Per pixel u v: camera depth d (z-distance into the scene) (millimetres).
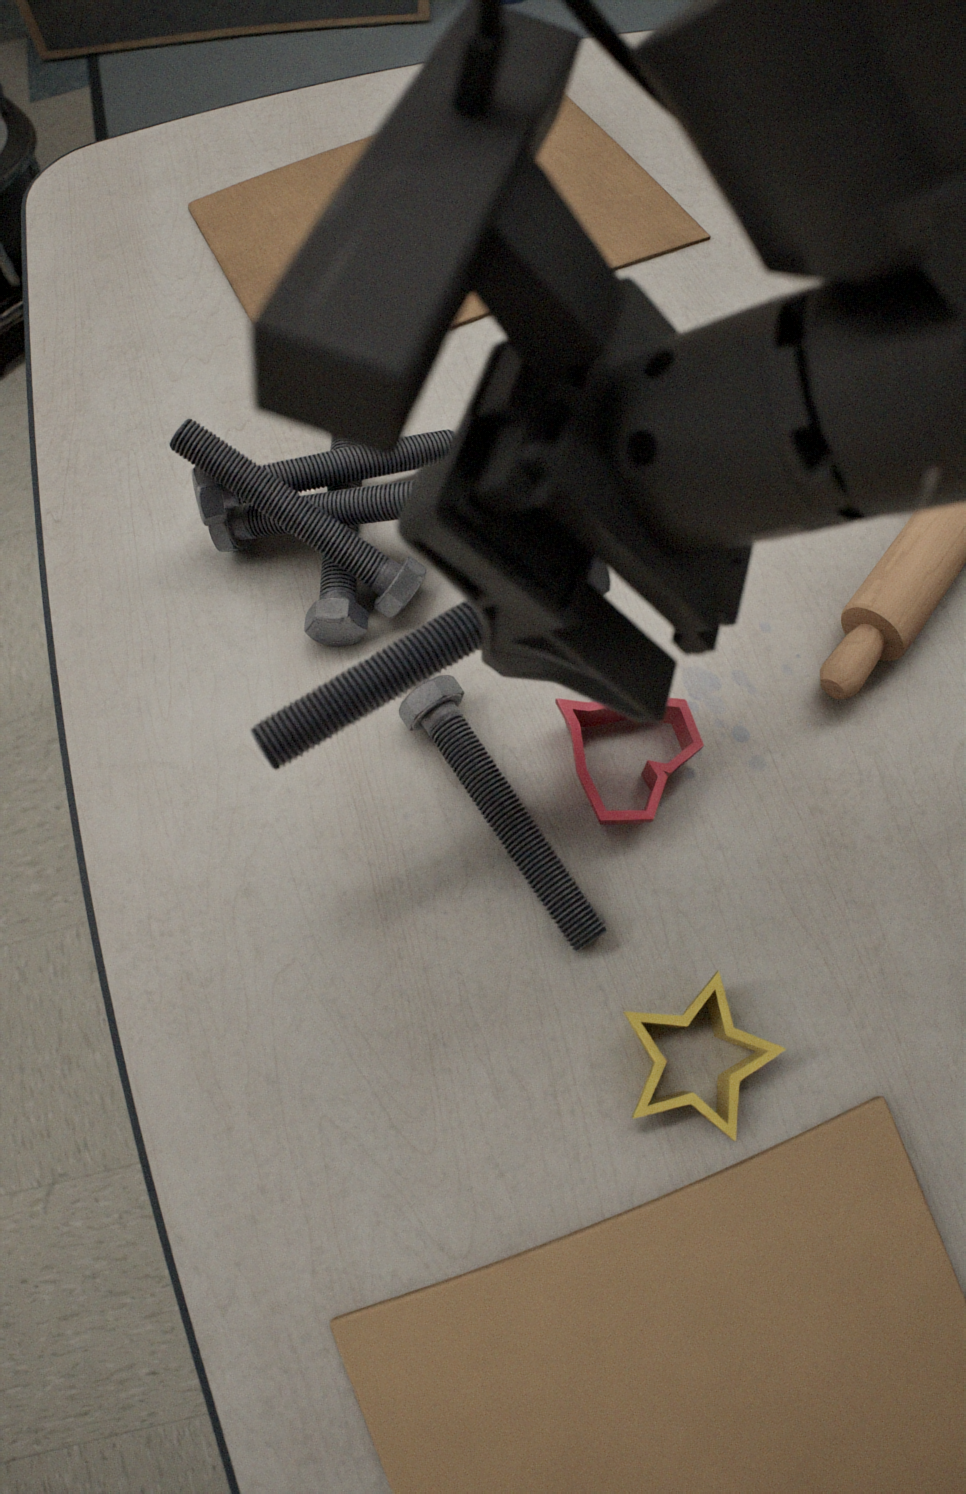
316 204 570
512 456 205
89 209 581
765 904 415
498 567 216
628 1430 330
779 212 147
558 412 214
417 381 162
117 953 407
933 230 134
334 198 159
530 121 176
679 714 427
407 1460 326
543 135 197
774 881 419
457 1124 383
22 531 1301
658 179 584
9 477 1337
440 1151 379
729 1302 348
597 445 217
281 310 149
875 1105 375
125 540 482
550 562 228
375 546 479
